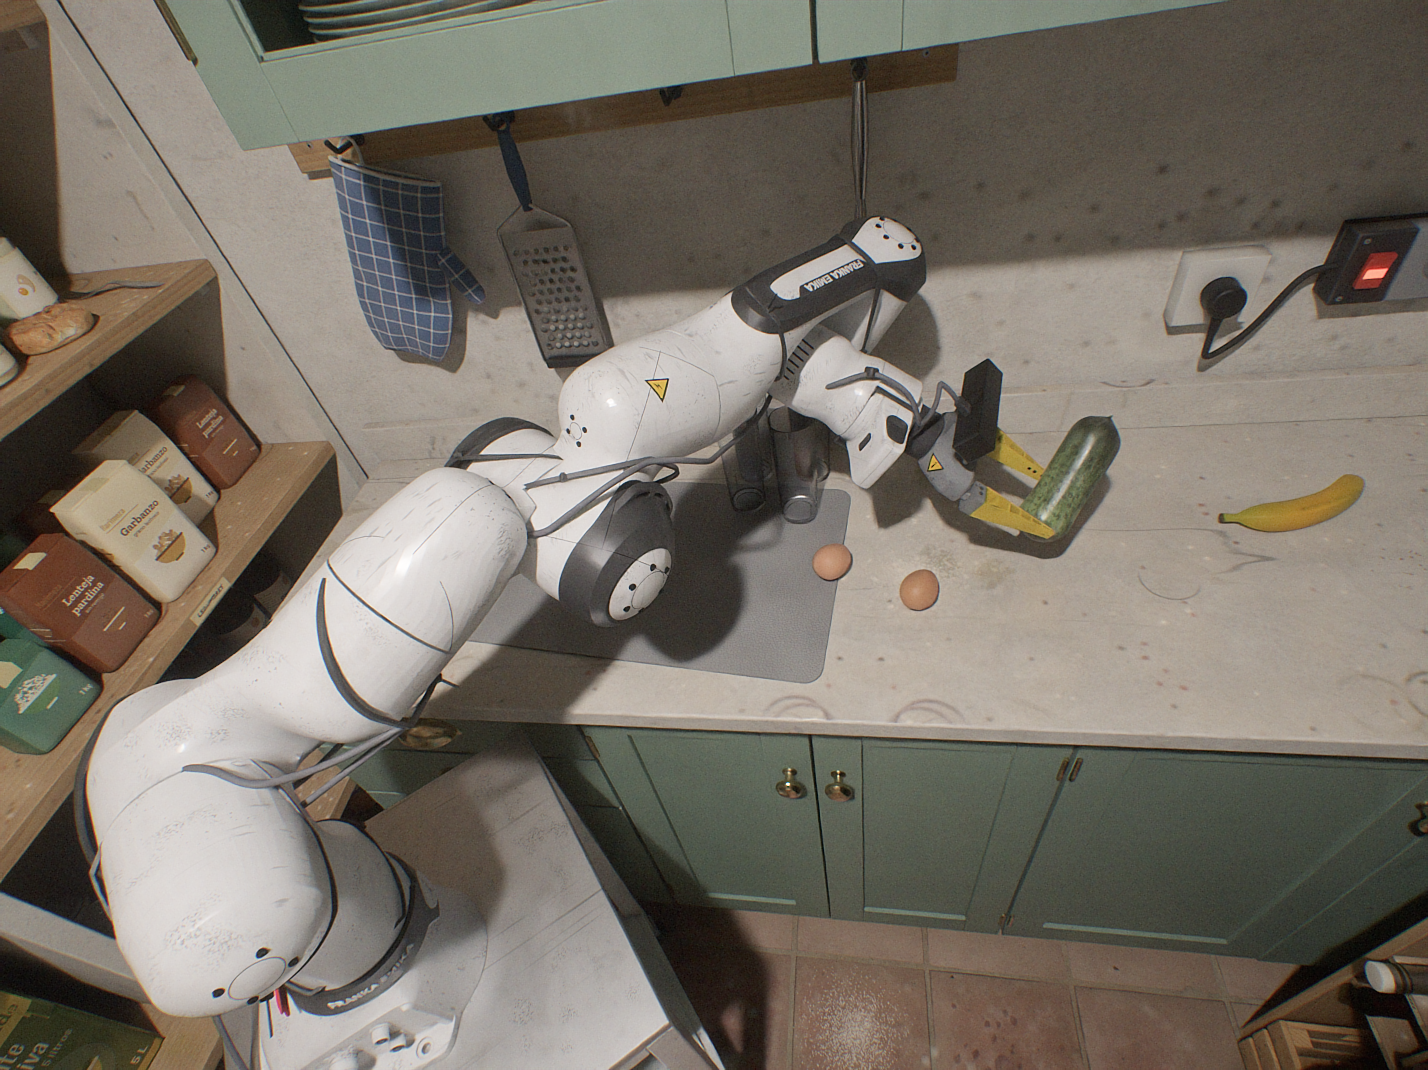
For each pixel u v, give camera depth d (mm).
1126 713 712
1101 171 804
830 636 835
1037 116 774
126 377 1173
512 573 523
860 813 1000
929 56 733
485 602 502
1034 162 806
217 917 395
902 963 1369
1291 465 907
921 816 999
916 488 987
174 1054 981
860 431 716
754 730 793
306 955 437
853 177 799
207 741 474
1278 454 924
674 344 579
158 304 920
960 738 747
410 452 1224
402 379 1152
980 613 824
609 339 1046
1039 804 911
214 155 928
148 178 918
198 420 1094
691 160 854
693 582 924
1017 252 879
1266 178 787
